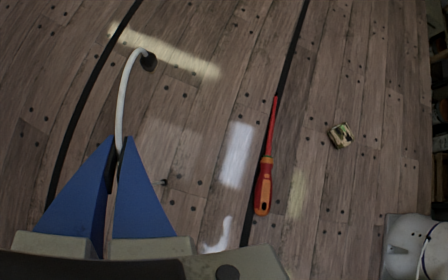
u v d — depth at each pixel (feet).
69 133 0.983
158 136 1.331
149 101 1.366
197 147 1.453
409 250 1.727
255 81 1.862
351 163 2.078
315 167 1.882
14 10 0.846
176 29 1.625
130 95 1.301
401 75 2.876
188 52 1.629
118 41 1.343
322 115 2.094
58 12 1.094
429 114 2.925
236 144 1.611
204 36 1.740
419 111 2.835
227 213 1.400
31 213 0.645
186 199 1.292
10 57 0.792
